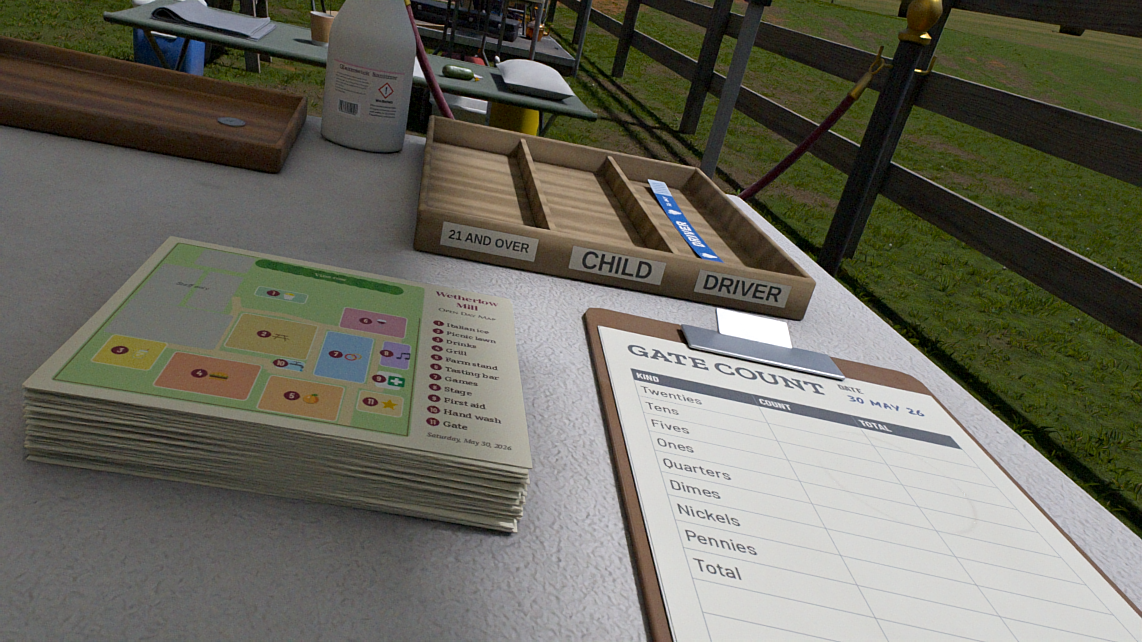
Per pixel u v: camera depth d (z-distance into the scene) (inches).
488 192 26.83
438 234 21.20
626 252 21.55
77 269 16.63
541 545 11.89
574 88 255.45
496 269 21.39
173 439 11.32
